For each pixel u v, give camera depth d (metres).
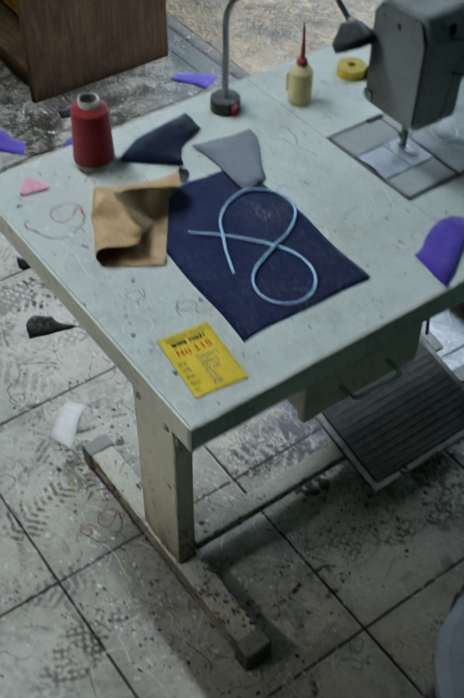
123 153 1.498
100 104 1.409
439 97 1.386
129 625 1.799
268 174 1.467
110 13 2.895
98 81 3.017
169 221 1.389
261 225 1.385
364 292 1.297
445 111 1.416
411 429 1.993
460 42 1.337
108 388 2.183
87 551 1.903
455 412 2.029
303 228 1.382
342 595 1.845
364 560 1.896
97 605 1.826
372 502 1.987
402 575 1.875
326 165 1.483
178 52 3.135
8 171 1.464
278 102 1.596
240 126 1.549
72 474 2.025
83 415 2.130
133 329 1.247
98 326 1.251
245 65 3.088
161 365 1.206
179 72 3.056
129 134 1.531
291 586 1.857
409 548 1.915
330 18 3.291
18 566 1.879
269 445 2.081
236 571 1.877
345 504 1.983
